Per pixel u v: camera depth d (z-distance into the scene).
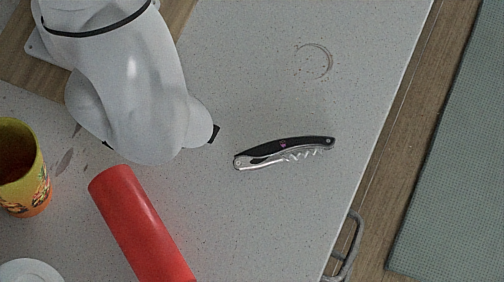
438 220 2.137
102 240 1.217
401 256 2.106
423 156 2.195
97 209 1.231
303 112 1.279
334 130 1.270
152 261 1.150
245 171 1.246
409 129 2.218
